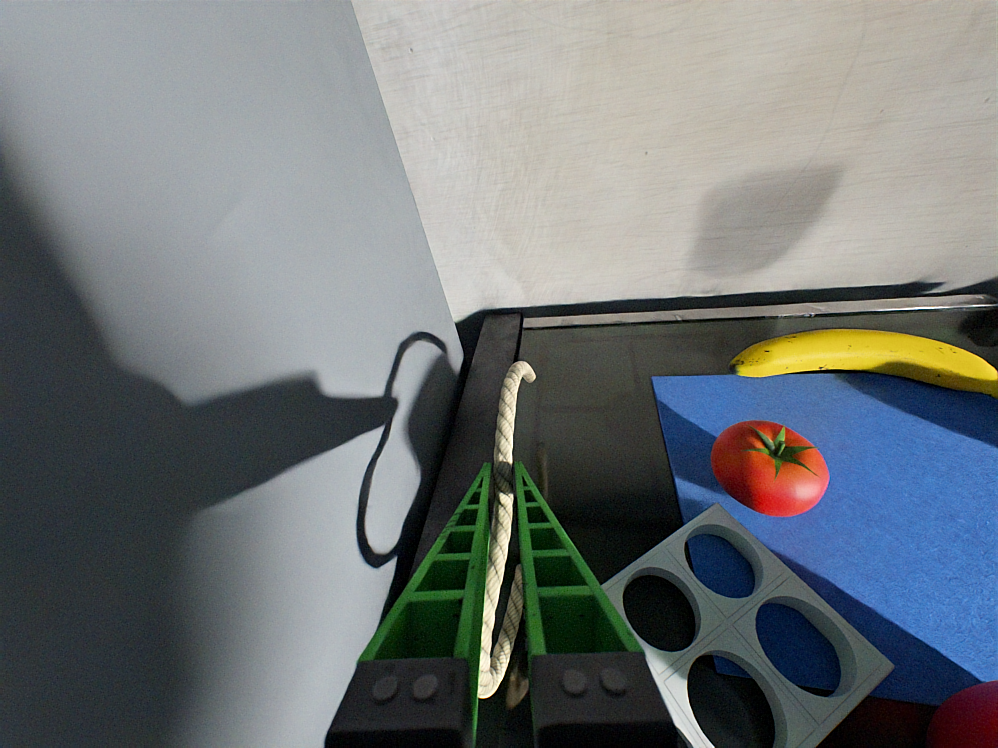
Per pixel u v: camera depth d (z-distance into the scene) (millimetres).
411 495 292
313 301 189
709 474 249
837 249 373
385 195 262
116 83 109
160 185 120
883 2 252
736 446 215
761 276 405
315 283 190
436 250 439
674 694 160
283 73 172
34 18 93
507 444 176
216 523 136
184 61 128
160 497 118
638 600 250
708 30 274
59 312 96
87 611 100
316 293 191
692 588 186
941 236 350
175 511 122
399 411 276
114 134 108
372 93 248
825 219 355
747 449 209
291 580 170
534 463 302
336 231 208
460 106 331
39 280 93
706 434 272
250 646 149
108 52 107
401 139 358
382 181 259
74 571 98
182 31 128
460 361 420
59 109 97
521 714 193
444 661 66
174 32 125
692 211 367
